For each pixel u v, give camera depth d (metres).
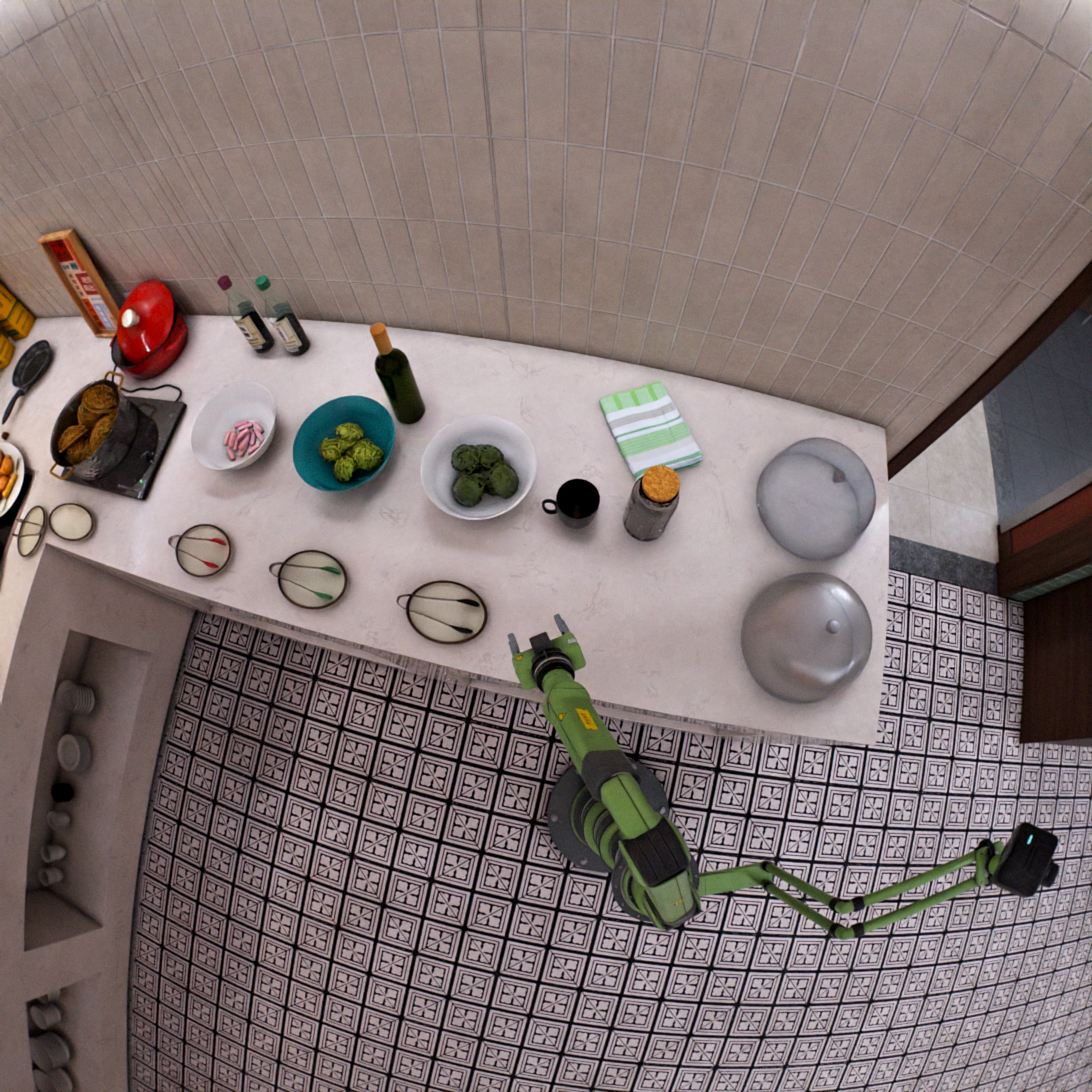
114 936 1.472
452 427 1.178
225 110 0.742
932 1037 1.436
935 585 2.069
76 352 1.413
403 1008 1.591
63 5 0.416
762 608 1.058
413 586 1.161
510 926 1.705
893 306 0.915
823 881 1.722
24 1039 0.842
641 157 0.780
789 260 0.904
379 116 0.767
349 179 0.916
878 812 1.794
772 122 0.649
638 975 1.637
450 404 1.296
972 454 2.269
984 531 2.144
